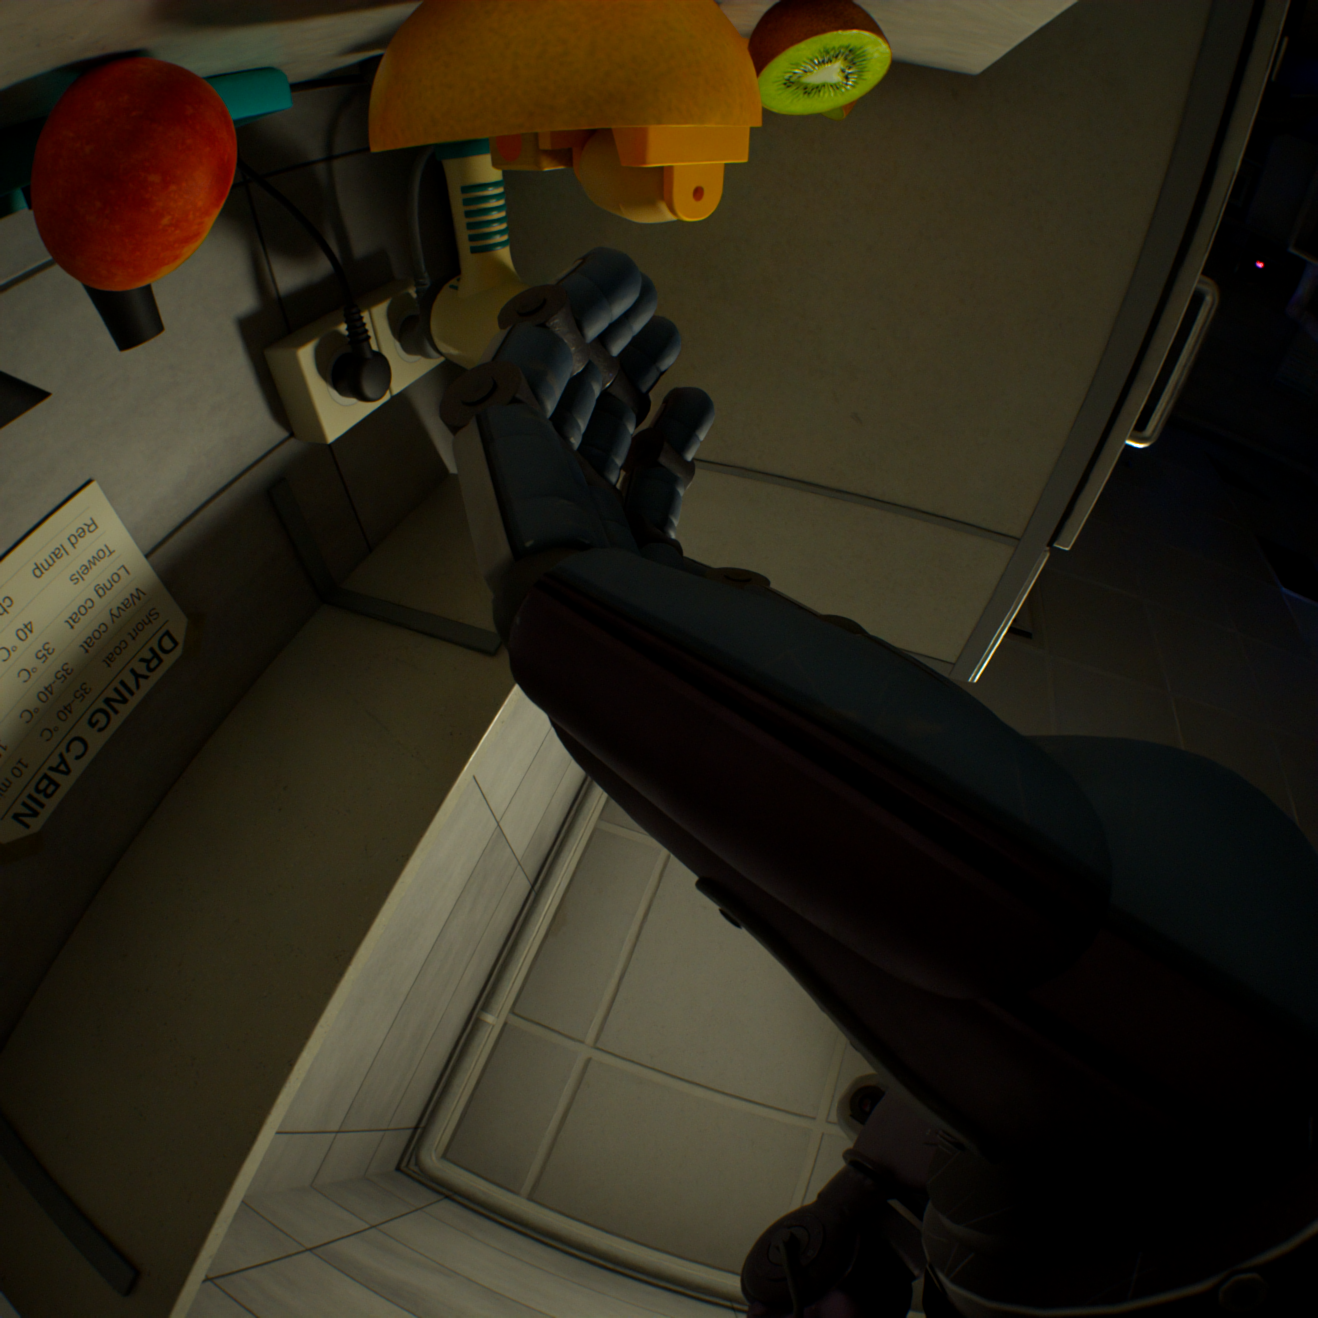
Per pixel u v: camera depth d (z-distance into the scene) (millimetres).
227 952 315
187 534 363
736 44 100
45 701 278
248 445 393
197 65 124
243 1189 232
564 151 223
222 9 81
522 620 51
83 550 285
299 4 97
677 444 123
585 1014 1371
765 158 378
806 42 131
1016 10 102
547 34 83
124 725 344
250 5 85
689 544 714
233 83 156
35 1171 193
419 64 89
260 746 419
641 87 93
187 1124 242
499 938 1212
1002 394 450
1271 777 1710
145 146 93
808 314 466
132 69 84
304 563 481
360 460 517
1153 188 279
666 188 201
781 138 363
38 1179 190
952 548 584
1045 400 437
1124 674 2063
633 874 1620
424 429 592
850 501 589
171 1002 289
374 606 508
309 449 454
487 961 1174
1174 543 2661
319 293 402
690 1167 1129
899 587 648
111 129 86
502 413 65
